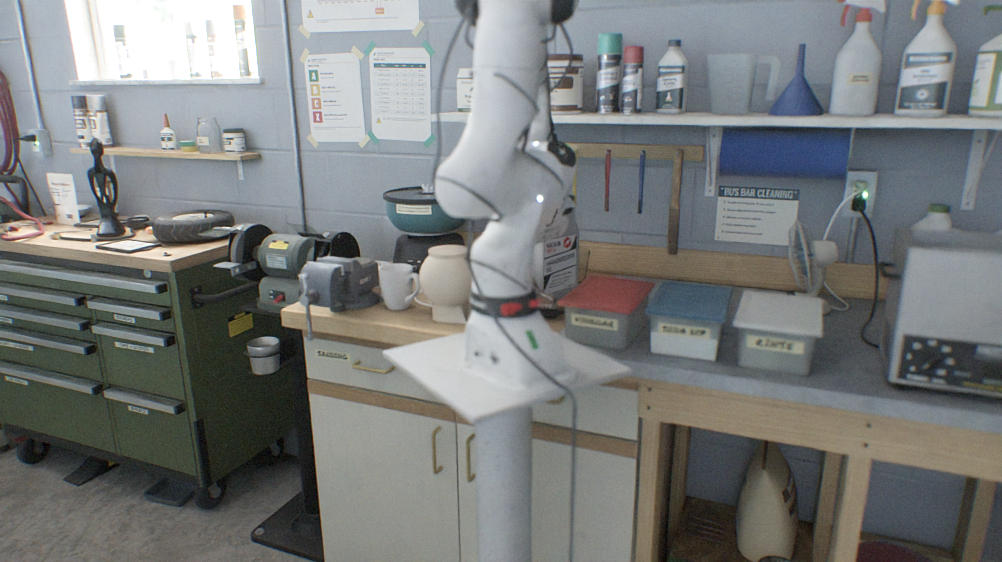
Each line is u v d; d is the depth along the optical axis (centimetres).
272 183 245.3
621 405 147.0
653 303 142.5
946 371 120.0
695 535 191.4
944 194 164.7
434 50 207.3
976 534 172.9
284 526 229.7
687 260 191.2
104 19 269.7
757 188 180.6
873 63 153.3
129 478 262.7
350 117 225.0
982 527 171.9
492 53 108.2
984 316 115.6
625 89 172.1
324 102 227.5
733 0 171.9
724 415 134.5
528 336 118.3
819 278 164.6
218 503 244.3
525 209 119.1
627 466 150.3
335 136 229.2
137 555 219.6
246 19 233.9
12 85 286.5
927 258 116.7
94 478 263.0
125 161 271.8
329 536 193.8
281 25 226.8
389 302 170.0
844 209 169.9
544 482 160.0
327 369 177.7
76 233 244.4
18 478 263.5
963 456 119.2
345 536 191.3
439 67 208.1
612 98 178.6
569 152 142.3
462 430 165.6
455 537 175.3
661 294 147.9
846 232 175.4
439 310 161.3
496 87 109.5
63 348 234.0
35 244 228.9
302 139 235.2
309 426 218.5
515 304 119.2
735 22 173.0
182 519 237.6
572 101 178.5
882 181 169.2
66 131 280.8
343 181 232.9
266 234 213.9
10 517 239.7
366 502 184.6
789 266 180.9
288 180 242.1
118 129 268.8
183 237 223.1
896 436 122.8
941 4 147.4
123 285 213.3
